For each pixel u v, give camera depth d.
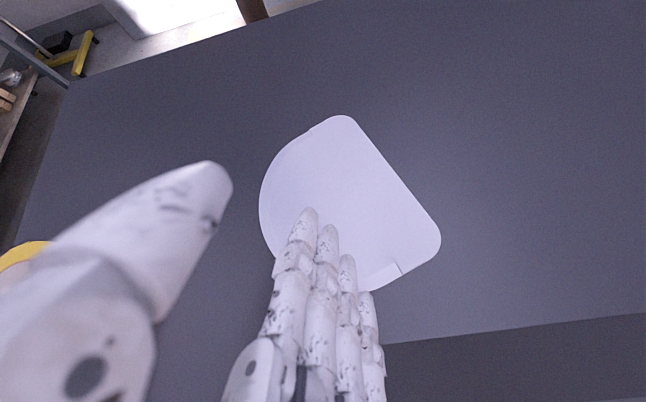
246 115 0.262
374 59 0.253
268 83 0.272
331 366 0.084
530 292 0.155
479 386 0.144
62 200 0.273
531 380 0.140
